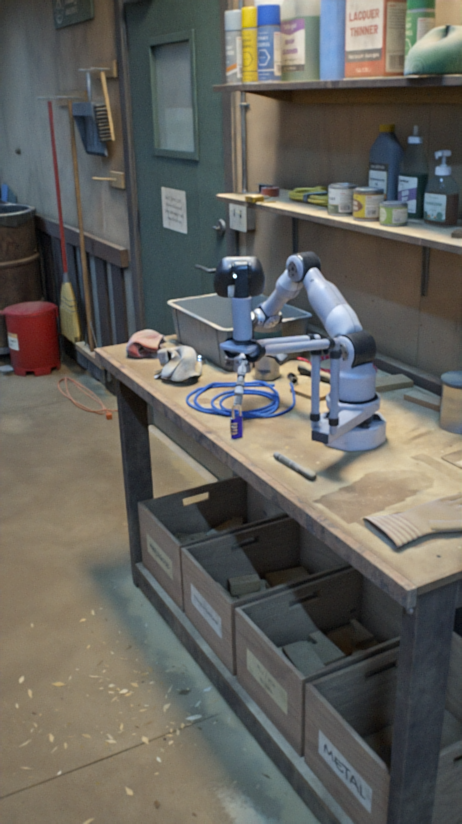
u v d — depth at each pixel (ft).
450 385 5.822
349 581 7.356
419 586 4.135
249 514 9.365
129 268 12.970
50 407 14.467
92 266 14.668
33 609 8.755
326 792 5.934
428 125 6.318
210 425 6.210
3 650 8.105
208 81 9.414
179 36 9.787
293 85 6.497
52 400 14.795
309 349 4.853
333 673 6.026
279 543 8.283
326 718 5.732
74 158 13.467
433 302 6.693
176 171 10.695
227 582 8.129
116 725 7.091
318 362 5.180
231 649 7.083
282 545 8.311
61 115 14.589
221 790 6.382
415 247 6.755
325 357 7.641
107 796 6.350
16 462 12.320
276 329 6.928
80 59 13.123
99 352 8.050
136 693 7.474
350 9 6.277
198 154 9.995
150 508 8.729
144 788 6.421
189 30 9.525
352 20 6.283
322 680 5.959
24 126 17.001
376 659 6.165
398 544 4.427
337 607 7.391
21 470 12.051
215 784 6.441
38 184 16.878
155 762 6.677
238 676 7.076
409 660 4.500
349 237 7.554
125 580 9.244
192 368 7.039
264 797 6.305
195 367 7.258
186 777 6.518
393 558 4.384
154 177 11.387
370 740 6.383
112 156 12.671
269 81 7.028
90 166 13.701
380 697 6.340
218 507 9.172
